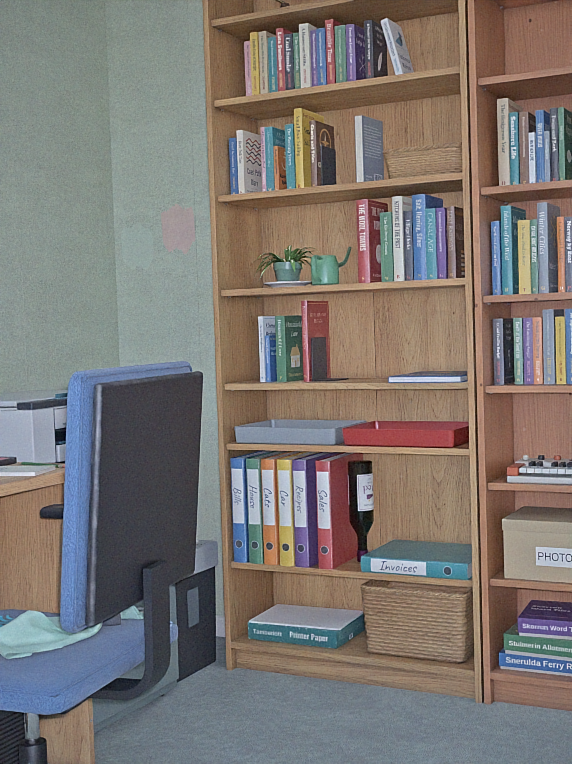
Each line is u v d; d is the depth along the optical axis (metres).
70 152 3.582
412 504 3.320
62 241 3.543
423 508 3.304
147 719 2.924
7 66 3.315
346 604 3.441
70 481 1.756
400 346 3.306
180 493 2.054
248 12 3.433
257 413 3.469
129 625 2.131
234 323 3.342
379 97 3.186
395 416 3.327
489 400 2.954
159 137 3.688
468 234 2.897
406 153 3.024
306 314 3.233
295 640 3.266
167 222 3.693
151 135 3.702
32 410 2.715
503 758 2.587
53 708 1.777
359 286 3.065
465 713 2.891
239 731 2.815
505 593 3.081
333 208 3.379
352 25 3.111
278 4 3.422
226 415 3.296
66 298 3.559
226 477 3.294
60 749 2.627
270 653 3.283
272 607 3.481
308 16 3.160
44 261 3.462
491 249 2.980
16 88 3.350
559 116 2.857
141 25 3.693
